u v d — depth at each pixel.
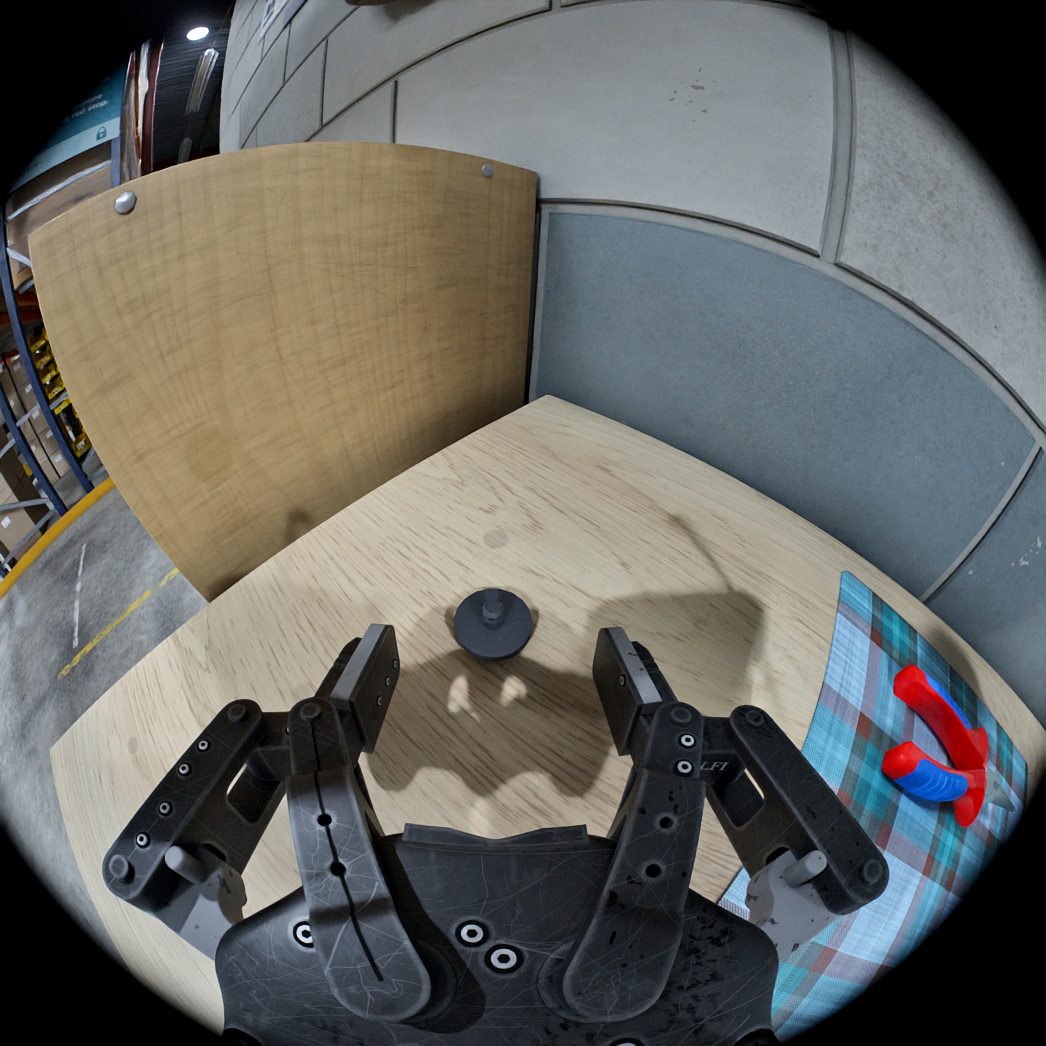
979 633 0.078
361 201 0.110
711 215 0.130
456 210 0.150
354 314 0.147
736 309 0.157
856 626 0.120
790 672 0.110
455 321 0.202
